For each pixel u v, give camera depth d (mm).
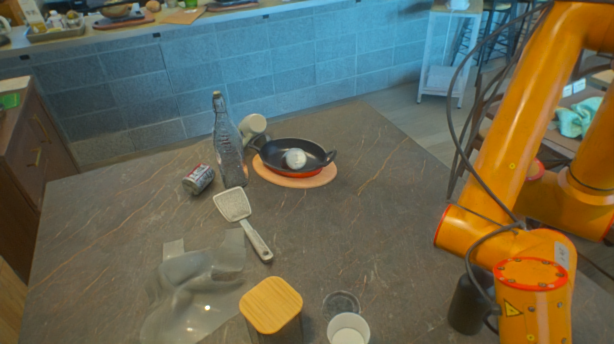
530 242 531
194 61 2799
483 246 550
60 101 2575
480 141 2144
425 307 836
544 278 439
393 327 803
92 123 2741
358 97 3565
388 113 3301
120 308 869
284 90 3249
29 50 2074
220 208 1095
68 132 2707
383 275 908
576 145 1575
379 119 1489
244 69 2995
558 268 454
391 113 3298
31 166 1679
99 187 1228
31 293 914
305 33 3041
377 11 3202
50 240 1050
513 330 454
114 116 2778
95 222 1099
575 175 742
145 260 978
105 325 837
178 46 2694
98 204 1162
